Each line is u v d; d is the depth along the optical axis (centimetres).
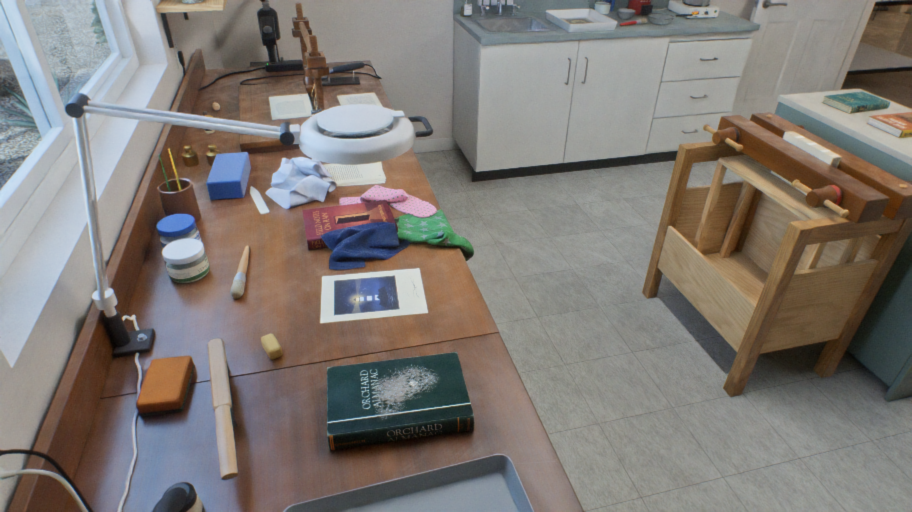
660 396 220.6
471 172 376.5
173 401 96.1
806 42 415.2
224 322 116.6
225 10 323.6
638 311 262.3
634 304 266.4
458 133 382.8
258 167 175.0
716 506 183.1
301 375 105.0
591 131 358.8
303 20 212.0
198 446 92.0
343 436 90.2
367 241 139.5
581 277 283.1
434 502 84.4
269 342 108.6
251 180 167.9
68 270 102.6
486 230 317.6
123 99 170.3
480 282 278.3
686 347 243.2
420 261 135.5
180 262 123.4
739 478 191.6
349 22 343.6
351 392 97.2
